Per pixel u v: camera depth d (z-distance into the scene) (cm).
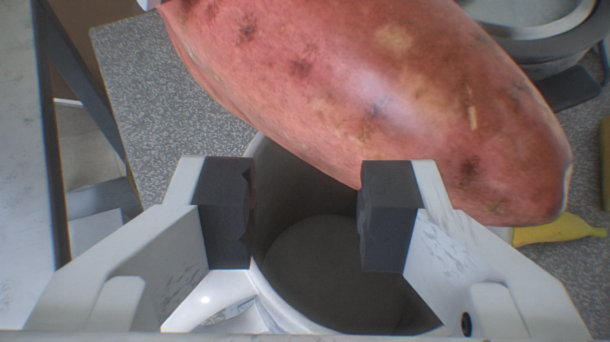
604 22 38.3
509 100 10.9
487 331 5.7
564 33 37.5
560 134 11.3
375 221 8.0
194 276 8.4
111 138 100.7
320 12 11.9
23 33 59.2
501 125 10.7
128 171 60.4
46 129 54.5
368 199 8.3
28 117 53.7
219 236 8.3
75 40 126.3
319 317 41.4
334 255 44.0
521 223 11.7
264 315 30.1
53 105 60.0
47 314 5.9
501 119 10.8
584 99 39.8
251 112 14.7
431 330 20.8
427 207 7.8
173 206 7.7
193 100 52.1
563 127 53.0
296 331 22.9
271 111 13.5
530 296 6.2
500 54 11.9
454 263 7.3
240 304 42.1
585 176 50.2
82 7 114.2
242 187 8.2
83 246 103.3
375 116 11.5
